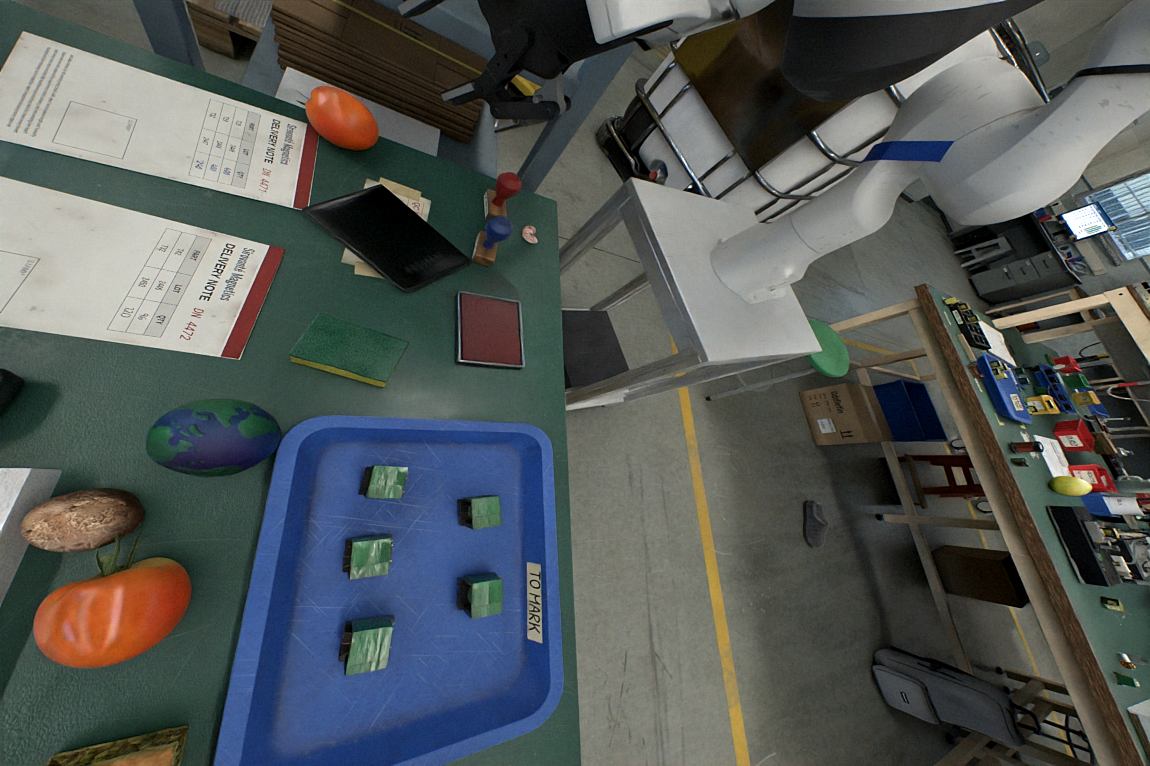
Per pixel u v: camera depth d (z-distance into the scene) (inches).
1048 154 15.60
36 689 8.30
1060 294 174.09
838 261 121.45
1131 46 13.17
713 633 52.42
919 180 180.91
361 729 10.48
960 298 180.72
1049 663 97.82
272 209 14.07
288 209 14.35
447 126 32.33
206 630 9.78
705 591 54.13
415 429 12.75
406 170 17.51
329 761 9.66
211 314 12.03
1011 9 8.33
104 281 11.06
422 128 29.08
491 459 14.78
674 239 26.83
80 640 7.40
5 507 8.19
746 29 52.89
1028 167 16.03
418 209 17.09
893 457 80.98
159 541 9.91
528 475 14.81
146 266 11.64
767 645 56.20
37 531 8.21
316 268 14.12
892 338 121.46
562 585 14.54
